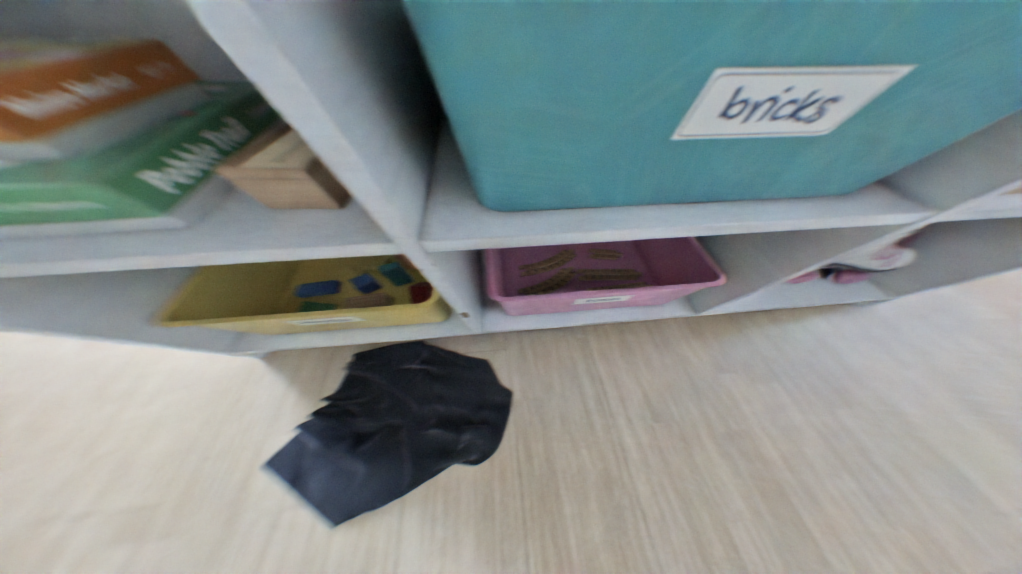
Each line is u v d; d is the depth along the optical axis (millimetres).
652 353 547
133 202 167
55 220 173
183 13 247
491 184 178
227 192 229
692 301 540
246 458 422
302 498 390
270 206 210
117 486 397
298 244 187
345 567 347
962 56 123
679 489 403
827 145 171
